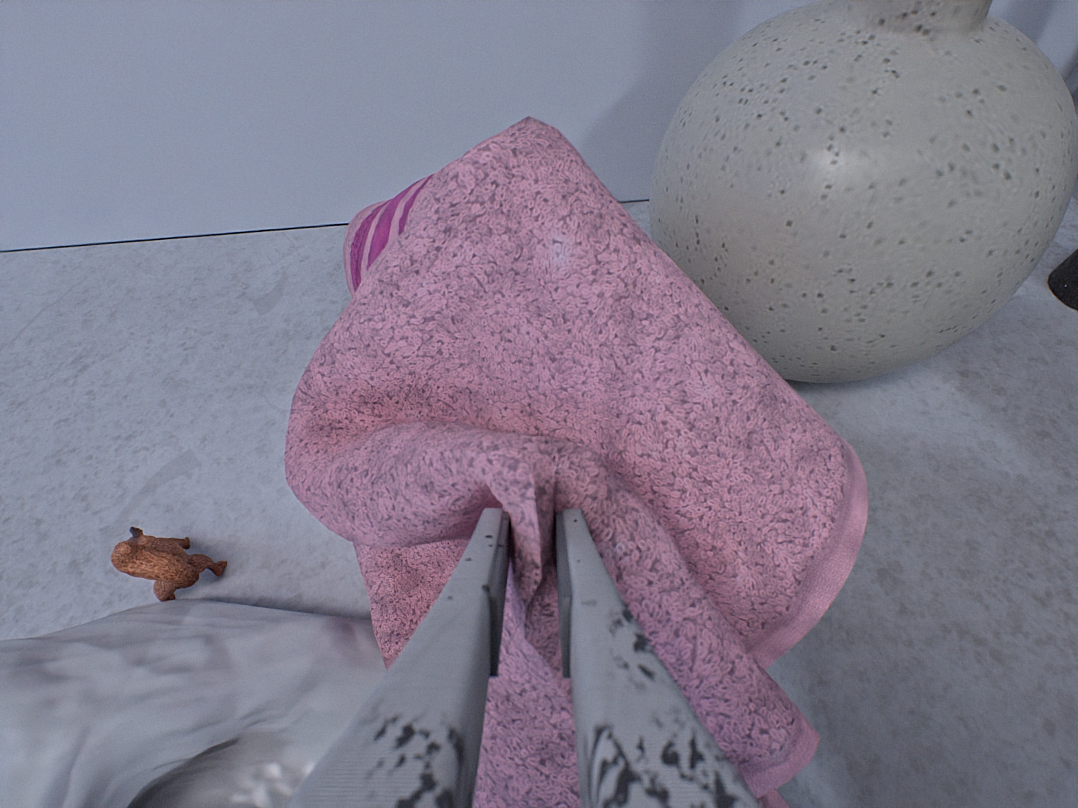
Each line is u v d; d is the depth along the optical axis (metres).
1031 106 0.205
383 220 0.204
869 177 0.207
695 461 0.139
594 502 0.103
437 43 0.350
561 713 0.103
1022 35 0.225
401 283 0.144
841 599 0.253
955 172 0.202
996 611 0.246
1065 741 0.216
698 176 0.247
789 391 0.149
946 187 0.203
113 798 0.180
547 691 0.102
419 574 0.242
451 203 0.133
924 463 0.292
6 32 0.333
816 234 0.219
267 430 0.328
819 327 0.243
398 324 0.149
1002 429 0.302
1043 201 0.212
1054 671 0.231
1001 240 0.213
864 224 0.211
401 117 0.385
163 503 0.302
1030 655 0.235
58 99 0.363
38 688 0.171
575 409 0.148
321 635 0.222
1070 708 0.223
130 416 0.340
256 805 0.214
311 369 0.159
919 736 0.220
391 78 0.365
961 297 0.226
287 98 0.371
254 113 0.377
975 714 0.223
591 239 0.135
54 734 0.164
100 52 0.344
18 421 0.342
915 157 0.202
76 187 0.411
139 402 0.346
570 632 0.072
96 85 0.358
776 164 0.220
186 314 0.393
